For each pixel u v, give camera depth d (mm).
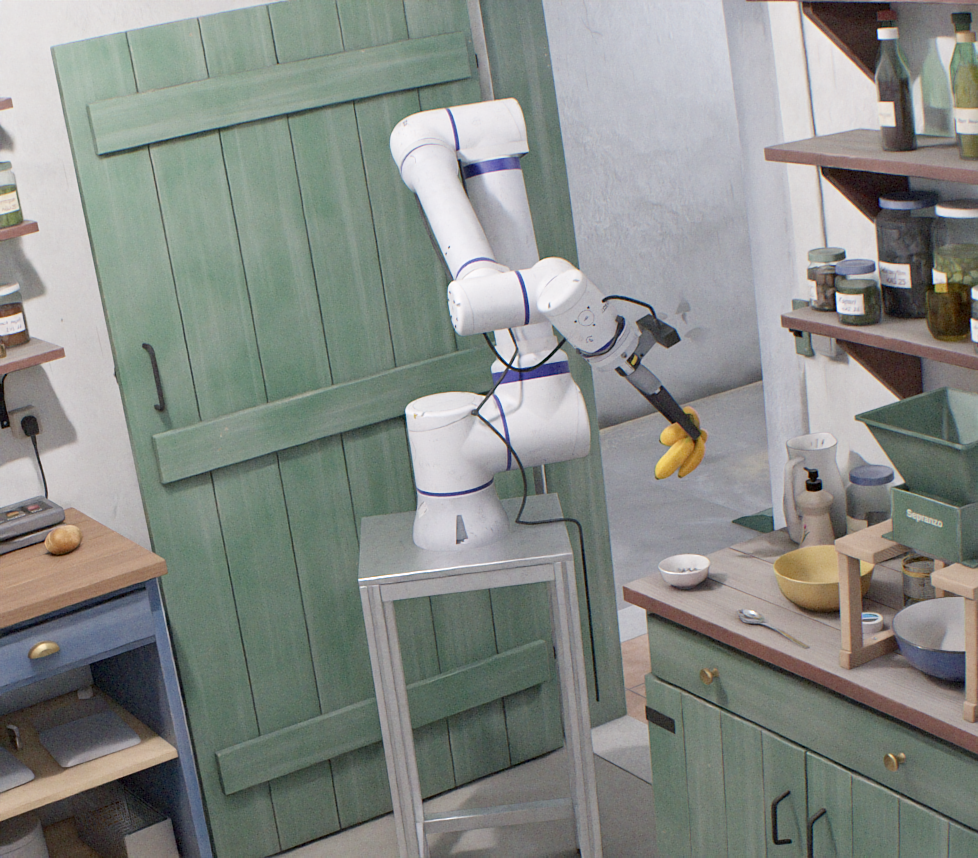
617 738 4651
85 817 4412
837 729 2866
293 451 4076
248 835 4371
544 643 4489
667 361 7138
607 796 4391
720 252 7077
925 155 2629
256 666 4225
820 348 3250
